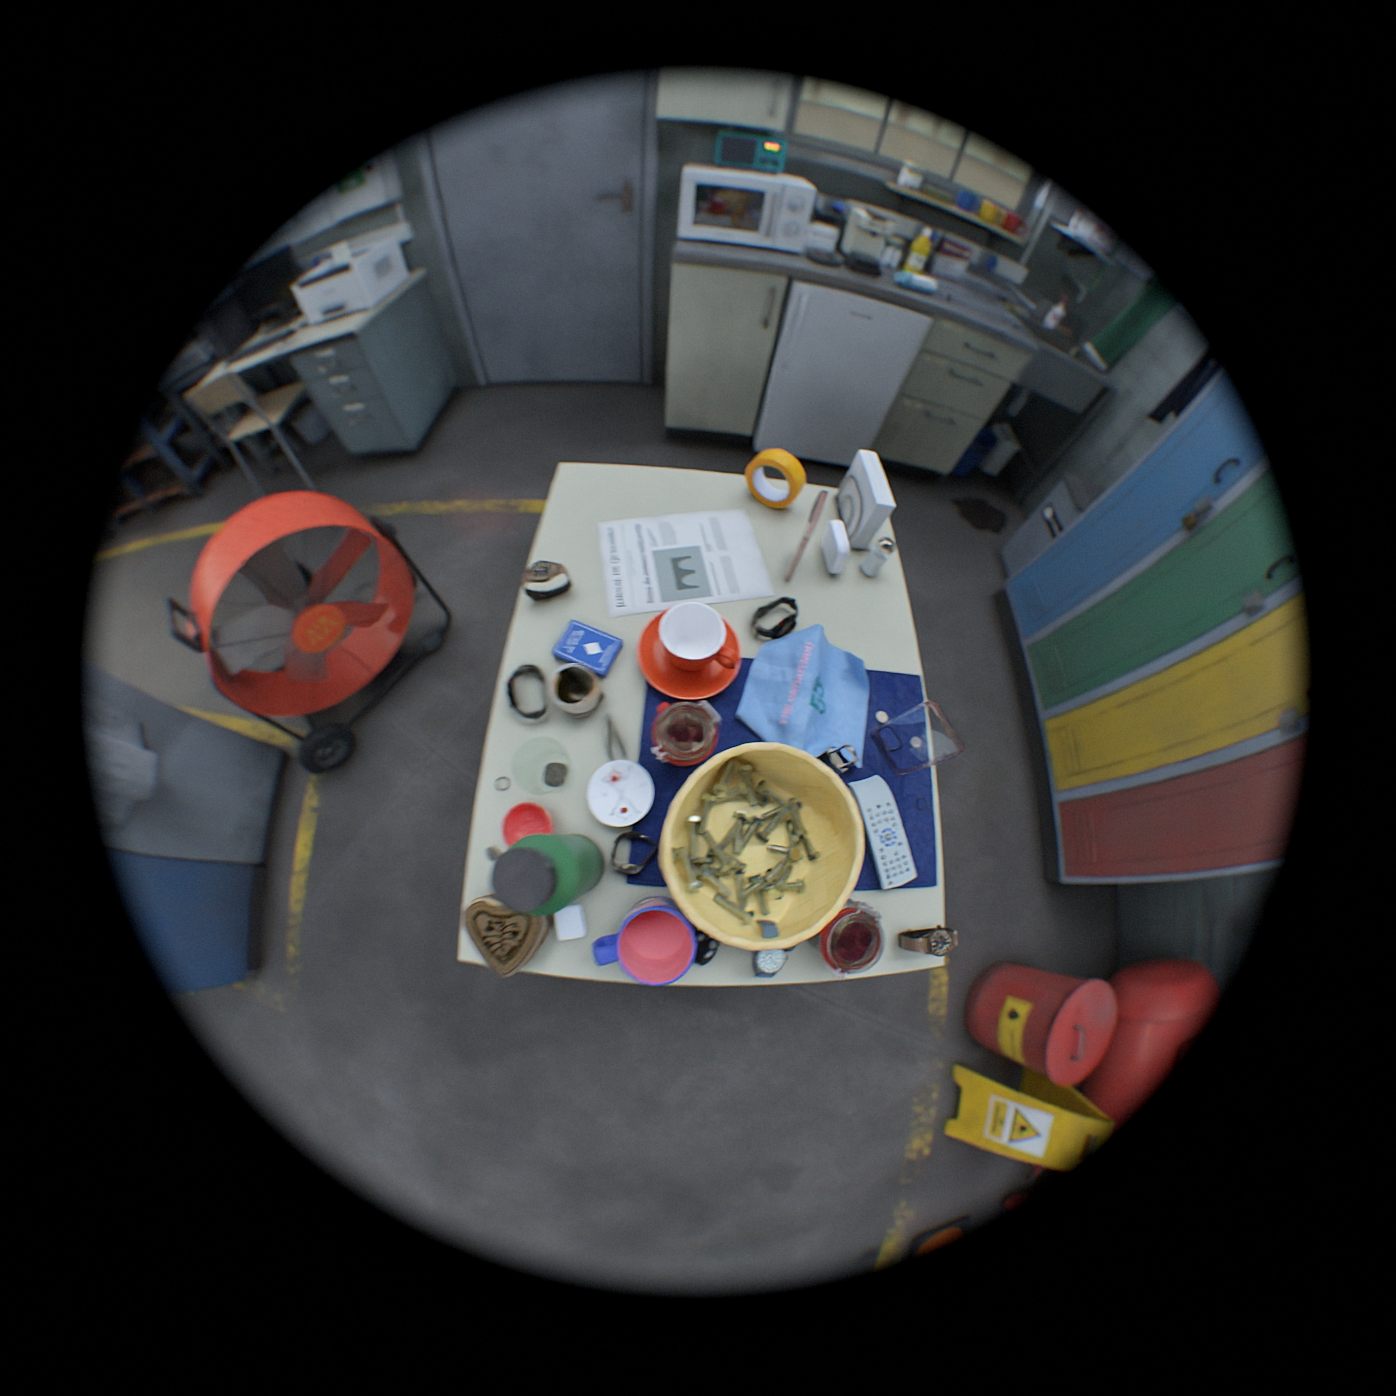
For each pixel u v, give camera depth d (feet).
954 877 4.094
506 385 6.612
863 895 1.776
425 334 4.979
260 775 3.420
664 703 1.768
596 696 1.875
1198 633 2.412
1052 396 4.532
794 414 5.372
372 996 3.113
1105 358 3.855
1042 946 3.797
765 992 3.567
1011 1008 2.930
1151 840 2.729
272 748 3.625
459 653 4.598
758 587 2.338
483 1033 3.160
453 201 3.377
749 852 1.796
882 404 5.019
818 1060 3.310
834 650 2.181
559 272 4.767
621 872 1.743
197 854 2.412
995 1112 2.534
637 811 1.765
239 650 2.652
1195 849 2.205
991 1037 3.010
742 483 2.652
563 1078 3.077
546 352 6.103
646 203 3.813
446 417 6.196
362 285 3.323
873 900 1.769
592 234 4.239
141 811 1.810
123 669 3.848
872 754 2.022
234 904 2.773
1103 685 3.591
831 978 1.627
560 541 2.358
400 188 2.886
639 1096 3.074
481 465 5.752
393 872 3.641
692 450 6.144
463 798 4.014
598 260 4.637
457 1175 2.411
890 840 1.786
